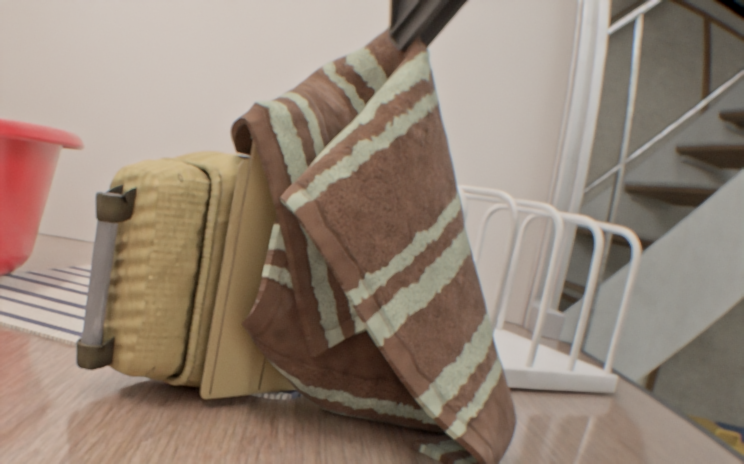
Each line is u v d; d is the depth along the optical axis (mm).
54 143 561
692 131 2151
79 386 386
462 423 337
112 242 356
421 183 334
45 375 394
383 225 328
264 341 370
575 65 860
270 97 953
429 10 334
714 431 1889
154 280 355
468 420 340
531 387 563
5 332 468
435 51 909
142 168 356
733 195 1512
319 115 362
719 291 1579
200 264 368
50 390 371
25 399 351
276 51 937
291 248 356
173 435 339
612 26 1436
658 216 2251
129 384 404
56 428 322
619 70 2167
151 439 329
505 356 592
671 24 2079
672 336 1627
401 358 333
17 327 479
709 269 1570
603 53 838
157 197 344
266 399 421
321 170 327
